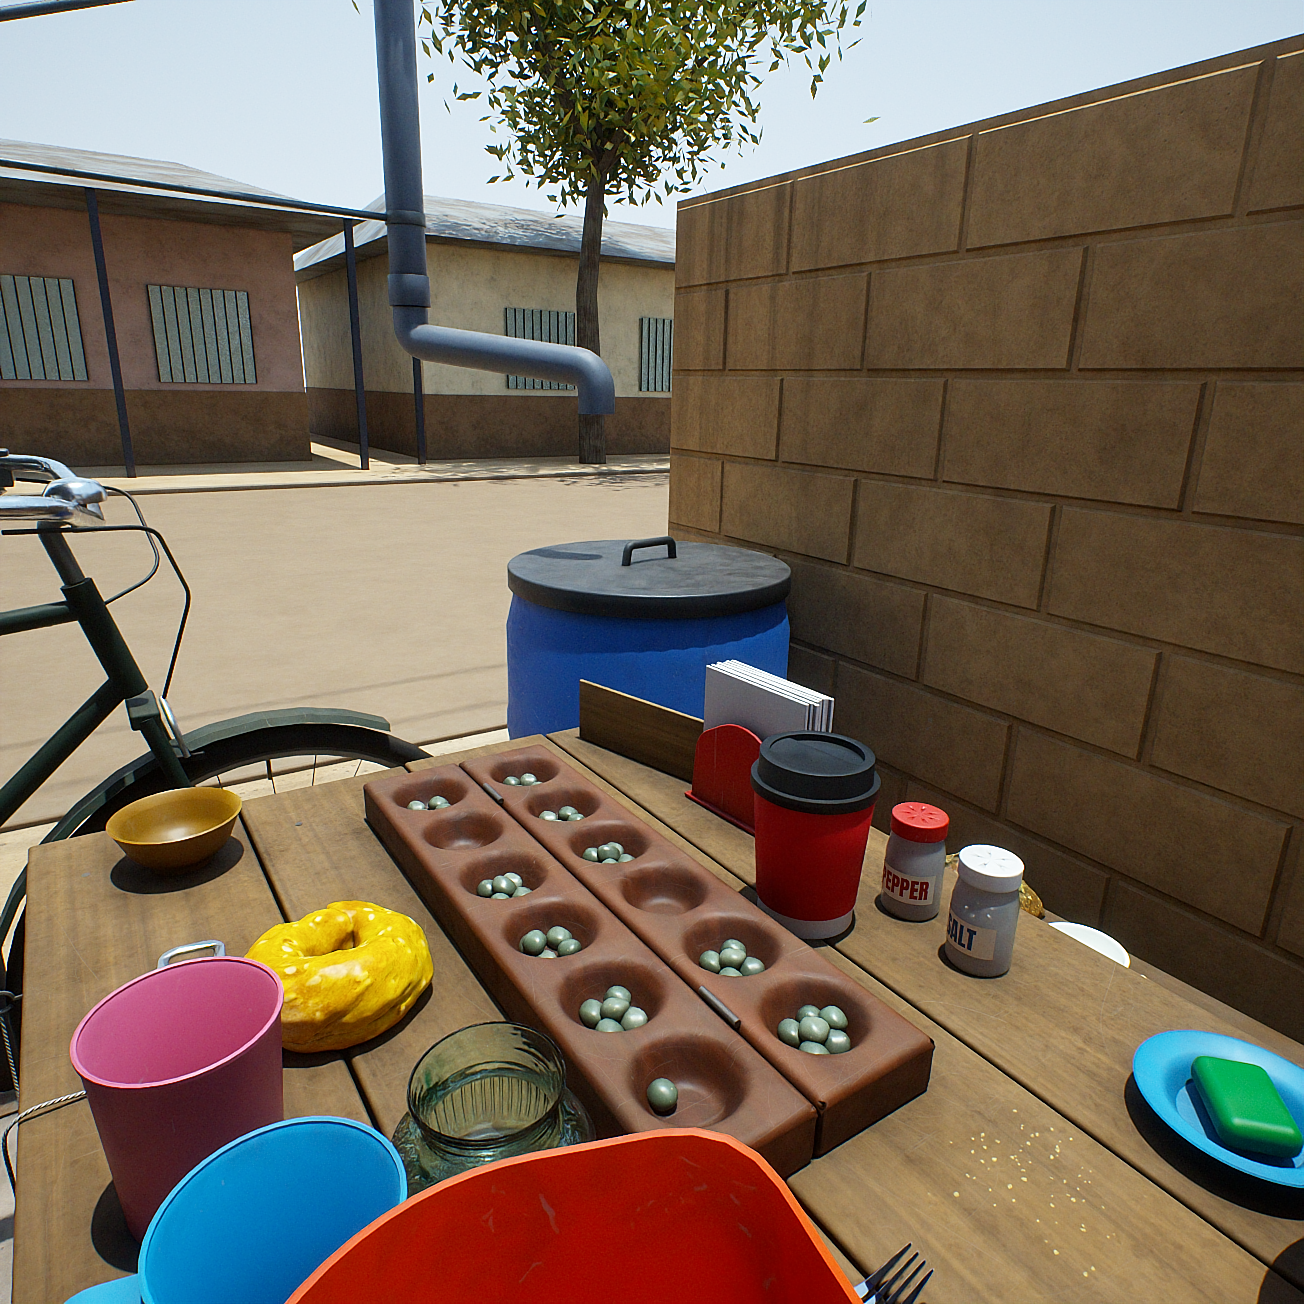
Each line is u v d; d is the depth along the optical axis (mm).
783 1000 493
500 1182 193
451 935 580
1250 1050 474
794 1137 405
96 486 849
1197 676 1045
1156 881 1122
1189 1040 481
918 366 1315
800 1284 182
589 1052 439
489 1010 516
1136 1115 451
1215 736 1038
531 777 768
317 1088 456
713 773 758
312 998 463
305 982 465
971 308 1227
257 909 608
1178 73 976
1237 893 1041
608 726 881
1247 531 981
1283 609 960
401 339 1542
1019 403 1188
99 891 625
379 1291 181
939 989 543
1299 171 894
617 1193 202
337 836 708
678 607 1274
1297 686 962
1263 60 908
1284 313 921
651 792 797
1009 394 1198
